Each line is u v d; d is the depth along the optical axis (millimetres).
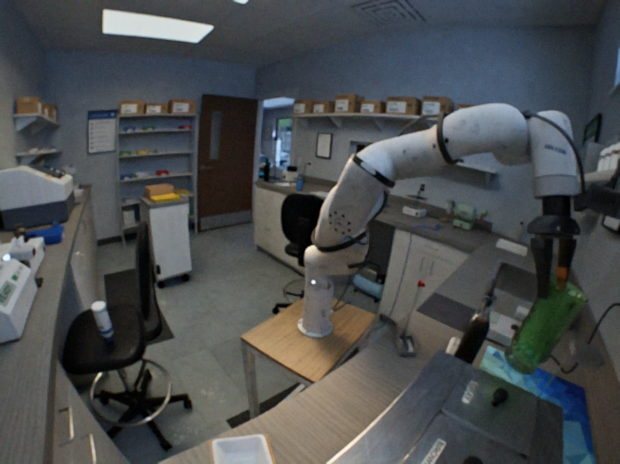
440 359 381
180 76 3138
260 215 3257
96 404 990
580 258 896
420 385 329
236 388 1402
